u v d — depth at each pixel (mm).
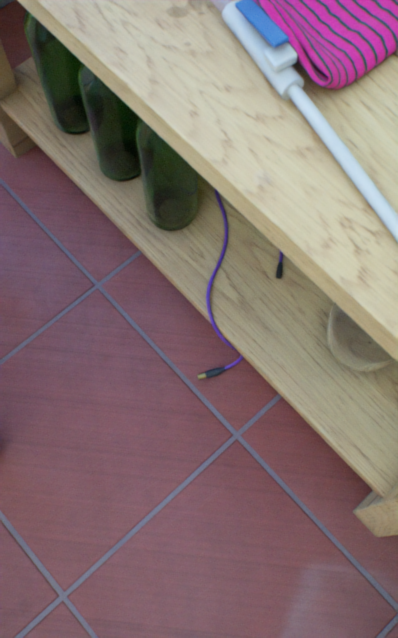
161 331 1019
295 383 848
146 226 926
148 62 452
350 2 462
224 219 926
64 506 925
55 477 939
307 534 917
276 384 848
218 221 930
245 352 862
